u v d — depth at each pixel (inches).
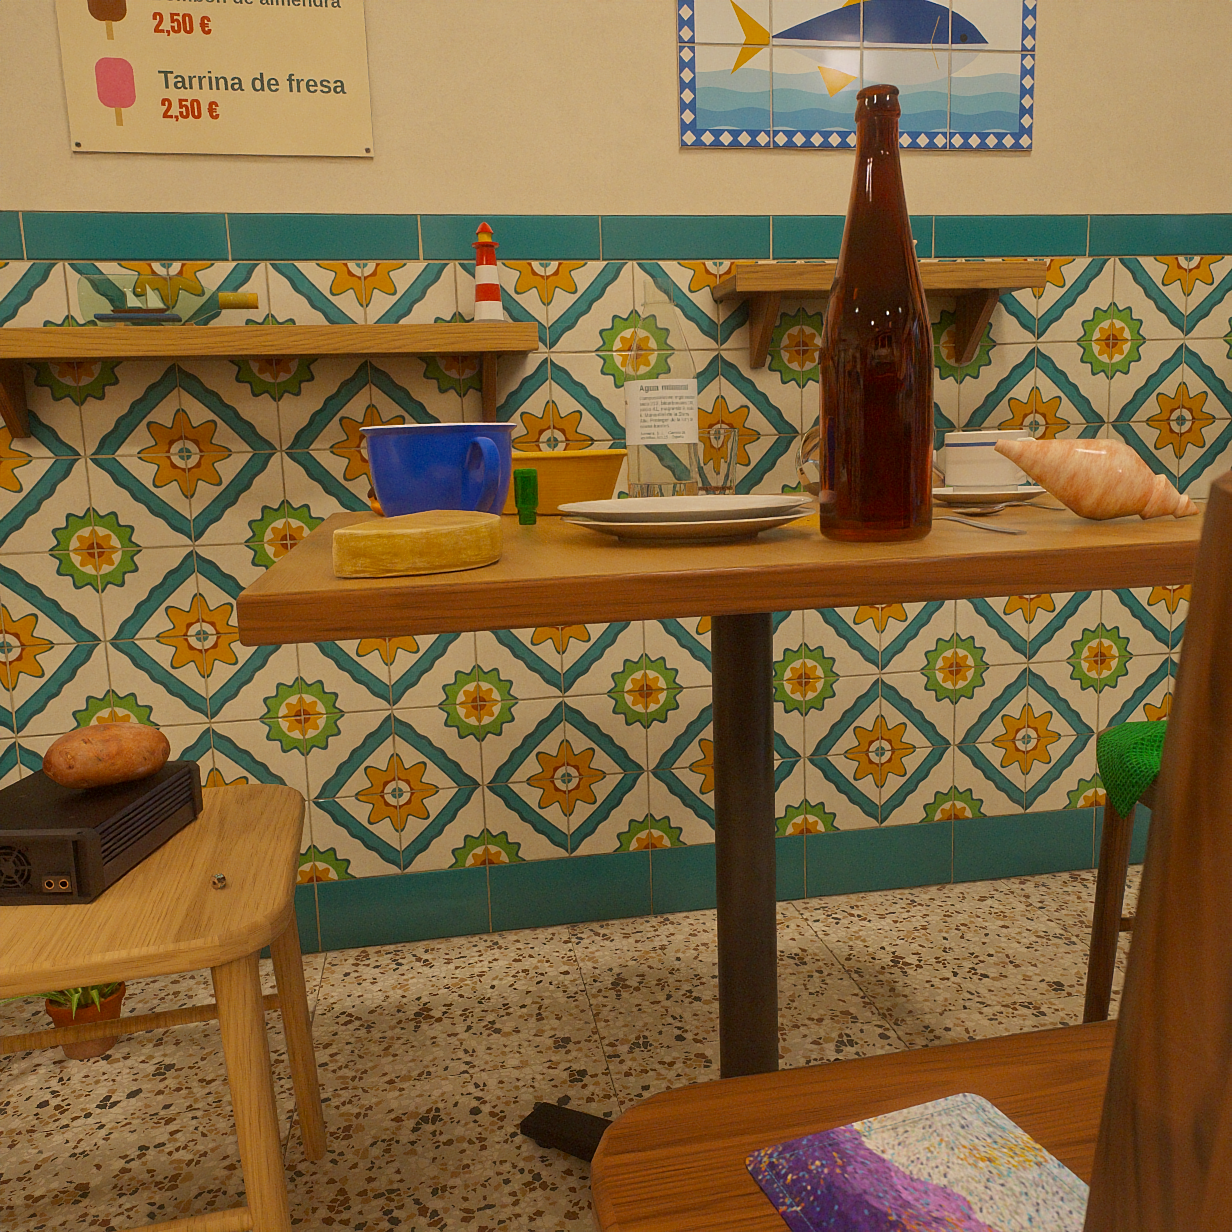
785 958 66.01
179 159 61.07
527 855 70.49
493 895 70.46
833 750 73.20
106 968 30.87
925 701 73.88
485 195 64.19
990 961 64.87
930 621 73.10
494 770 69.27
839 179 67.75
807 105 66.50
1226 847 4.98
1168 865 5.30
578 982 63.92
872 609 72.24
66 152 60.05
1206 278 73.02
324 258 63.13
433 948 68.96
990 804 75.86
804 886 74.29
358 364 64.28
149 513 63.44
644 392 36.09
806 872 74.16
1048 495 45.49
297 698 66.43
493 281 62.11
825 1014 59.47
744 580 23.34
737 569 23.32
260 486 64.30
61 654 63.71
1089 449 30.56
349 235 63.18
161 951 31.24
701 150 66.02
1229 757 4.89
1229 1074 5.24
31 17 58.87
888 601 24.11
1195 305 73.17
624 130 65.06
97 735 38.34
